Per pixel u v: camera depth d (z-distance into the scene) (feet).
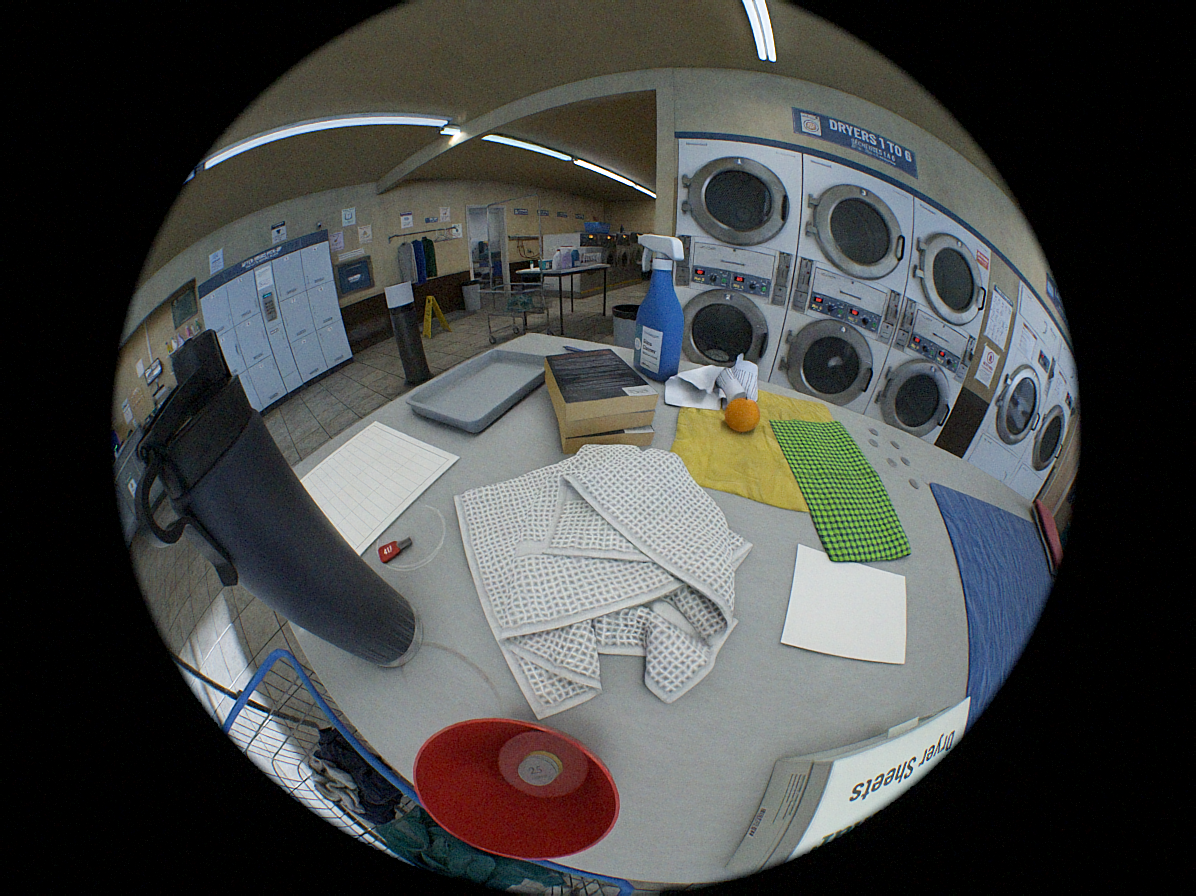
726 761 0.300
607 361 1.426
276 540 0.225
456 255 14.335
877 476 0.960
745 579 0.723
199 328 4.587
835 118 1.854
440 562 0.761
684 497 0.862
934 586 0.490
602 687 0.502
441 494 0.987
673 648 0.521
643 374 1.805
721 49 1.452
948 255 2.556
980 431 3.007
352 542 0.750
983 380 2.580
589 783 0.264
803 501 0.942
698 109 3.255
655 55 2.165
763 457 1.162
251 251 4.267
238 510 0.168
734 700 0.439
